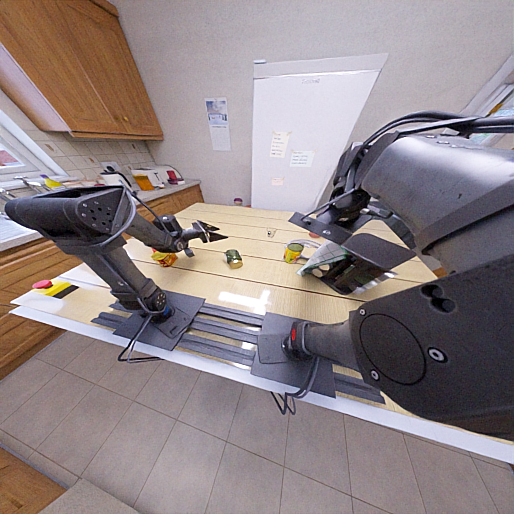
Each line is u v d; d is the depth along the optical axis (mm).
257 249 756
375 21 793
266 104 784
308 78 679
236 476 644
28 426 746
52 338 1044
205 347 366
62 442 708
